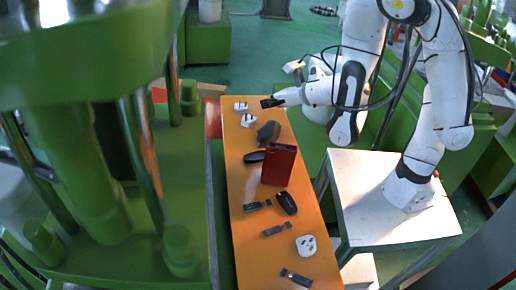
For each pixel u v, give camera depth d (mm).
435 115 544
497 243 659
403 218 725
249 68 3049
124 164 482
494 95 1293
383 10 446
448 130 500
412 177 686
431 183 719
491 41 952
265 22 4523
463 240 1497
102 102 384
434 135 636
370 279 1089
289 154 692
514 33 4218
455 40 427
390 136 1327
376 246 660
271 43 3725
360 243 659
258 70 3029
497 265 632
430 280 1021
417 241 665
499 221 669
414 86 1255
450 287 871
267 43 3710
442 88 503
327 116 1483
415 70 1258
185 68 2945
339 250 718
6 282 414
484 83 1133
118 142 444
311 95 769
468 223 1614
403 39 4124
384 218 724
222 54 2897
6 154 285
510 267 561
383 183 811
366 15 519
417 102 1145
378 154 935
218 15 2746
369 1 502
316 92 755
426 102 623
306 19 5011
